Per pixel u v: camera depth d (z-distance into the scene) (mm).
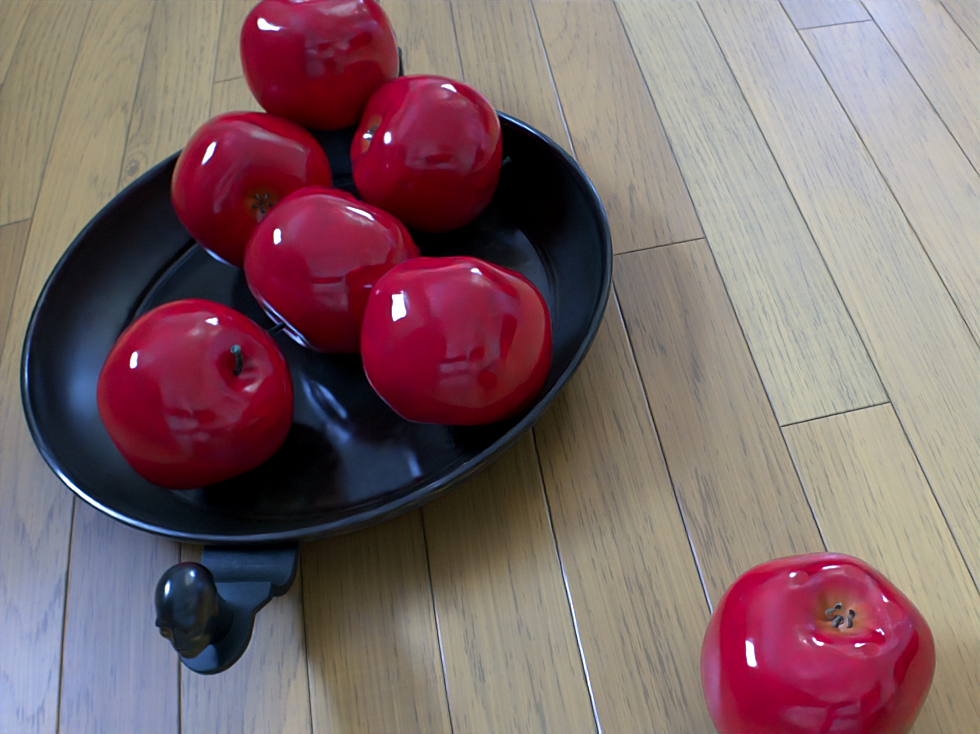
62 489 446
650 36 654
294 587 420
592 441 465
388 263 438
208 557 388
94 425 450
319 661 401
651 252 536
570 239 515
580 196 509
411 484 445
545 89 619
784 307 514
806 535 438
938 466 459
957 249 540
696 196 561
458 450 456
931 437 468
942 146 590
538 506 445
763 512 445
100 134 602
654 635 411
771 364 492
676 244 539
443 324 395
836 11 674
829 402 480
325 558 428
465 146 483
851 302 516
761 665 325
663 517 443
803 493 451
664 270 528
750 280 524
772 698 321
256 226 440
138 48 658
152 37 666
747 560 431
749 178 571
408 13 673
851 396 482
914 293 521
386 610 415
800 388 484
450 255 528
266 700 391
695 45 648
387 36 499
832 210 556
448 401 403
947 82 628
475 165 489
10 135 605
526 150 536
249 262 432
